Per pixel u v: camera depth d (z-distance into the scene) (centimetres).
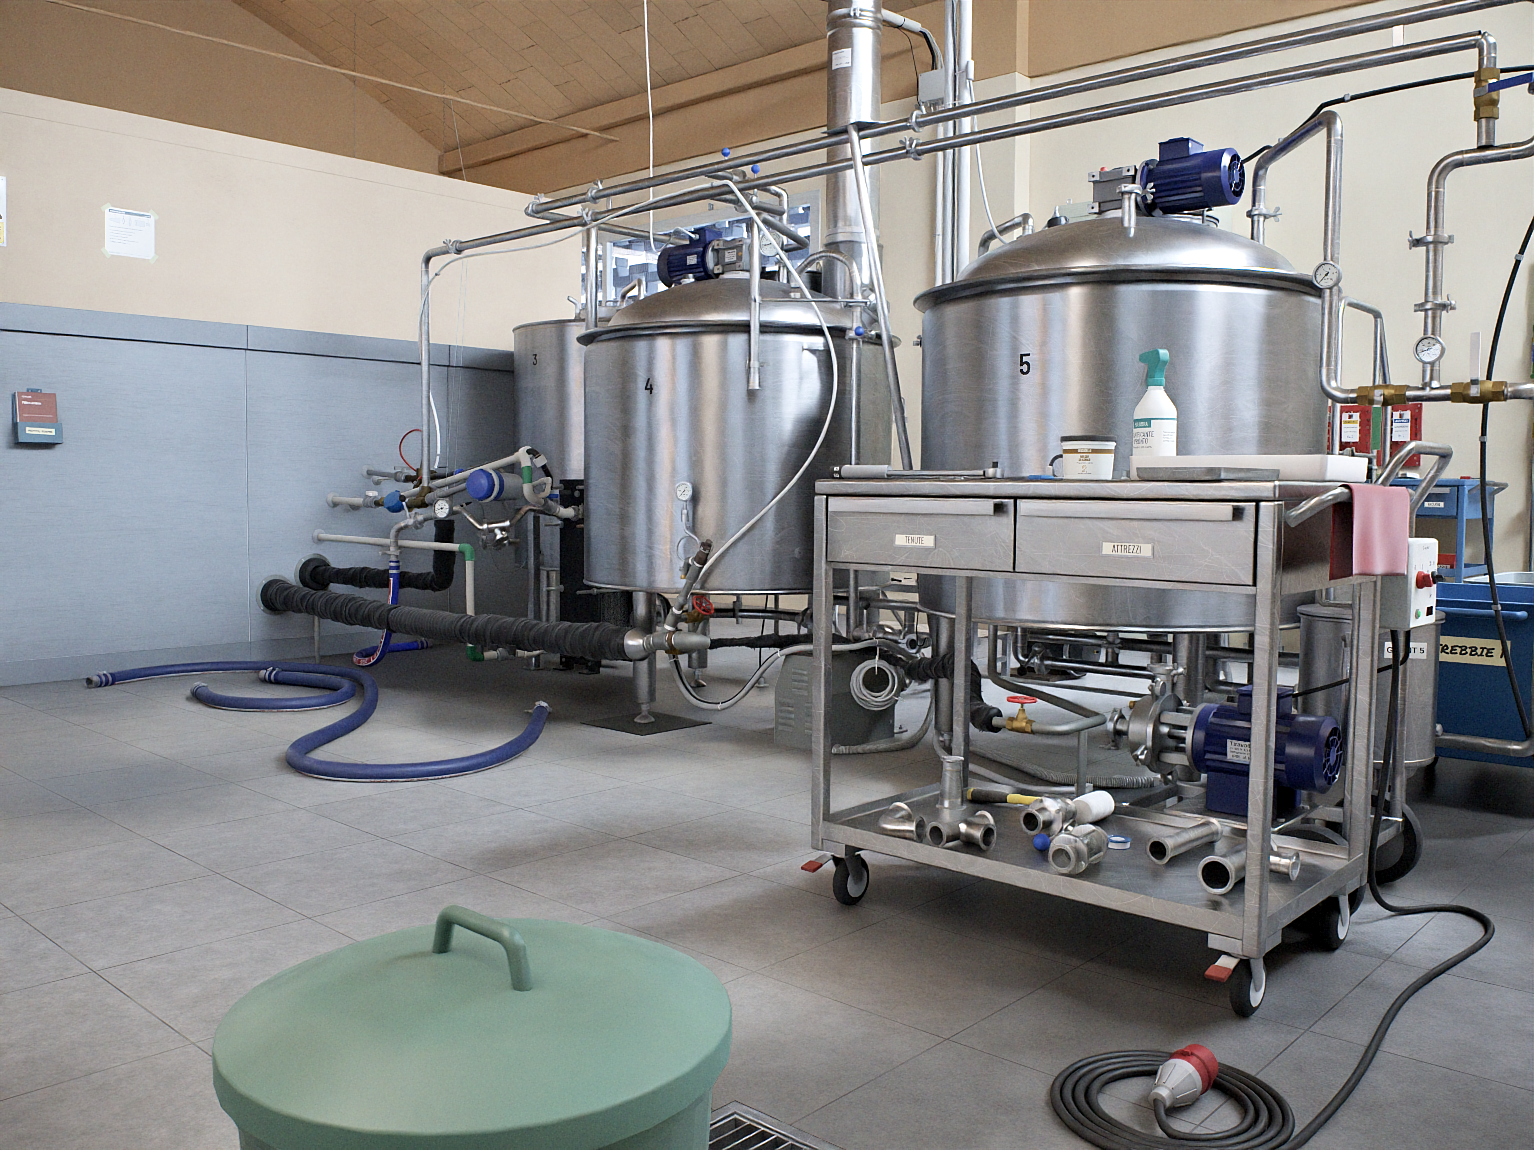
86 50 902.4
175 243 559.1
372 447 636.9
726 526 427.7
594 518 457.3
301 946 228.2
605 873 274.8
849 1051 188.0
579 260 727.8
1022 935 237.9
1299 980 215.3
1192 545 196.5
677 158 935.0
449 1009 82.5
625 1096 76.7
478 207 675.6
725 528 427.8
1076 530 209.9
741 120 890.4
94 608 541.7
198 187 565.1
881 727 424.2
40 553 524.4
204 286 569.8
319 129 1040.0
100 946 225.8
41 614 525.8
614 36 897.3
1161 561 200.1
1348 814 239.0
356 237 624.2
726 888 265.2
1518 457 577.3
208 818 315.2
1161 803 339.4
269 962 220.2
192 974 213.9
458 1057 76.9
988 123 741.8
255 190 584.8
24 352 515.7
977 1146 160.4
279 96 1012.9
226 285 577.3
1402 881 270.5
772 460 427.6
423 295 563.3
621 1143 77.4
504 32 930.5
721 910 251.3
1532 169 567.3
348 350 622.0
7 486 513.6
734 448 425.9
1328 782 261.2
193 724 438.8
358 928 238.2
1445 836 306.1
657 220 957.2
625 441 439.8
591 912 249.3
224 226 575.0
